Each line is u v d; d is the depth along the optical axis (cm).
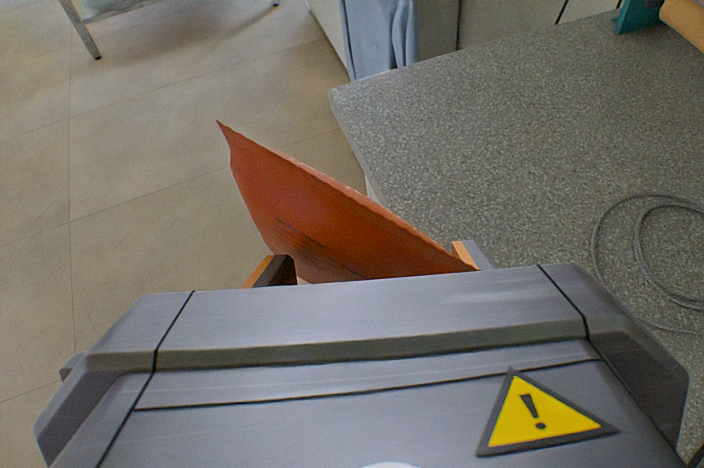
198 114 199.0
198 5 249.8
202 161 183.4
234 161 13.5
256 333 8.0
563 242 55.5
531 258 54.4
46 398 129.7
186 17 243.2
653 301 50.9
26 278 153.2
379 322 8.2
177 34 234.3
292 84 208.8
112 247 160.6
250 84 209.5
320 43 226.0
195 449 5.8
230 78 212.3
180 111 200.4
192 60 221.1
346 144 187.5
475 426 6.0
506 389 6.7
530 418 6.1
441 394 6.7
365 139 65.3
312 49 223.4
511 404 6.3
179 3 251.8
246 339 7.9
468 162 62.7
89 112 201.7
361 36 135.3
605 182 60.7
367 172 64.3
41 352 137.9
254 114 198.2
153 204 171.5
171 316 8.7
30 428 124.6
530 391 6.6
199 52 224.6
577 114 67.9
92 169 181.9
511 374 7.0
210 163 182.8
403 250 13.3
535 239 55.8
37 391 130.8
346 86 71.7
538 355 7.4
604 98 69.9
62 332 141.9
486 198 59.4
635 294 51.4
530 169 62.0
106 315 145.6
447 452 5.6
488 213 58.1
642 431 5.7
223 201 172.0
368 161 63.0
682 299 50.9
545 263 54.0
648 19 79.2
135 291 150.7
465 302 8.7
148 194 174.2
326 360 7.6
